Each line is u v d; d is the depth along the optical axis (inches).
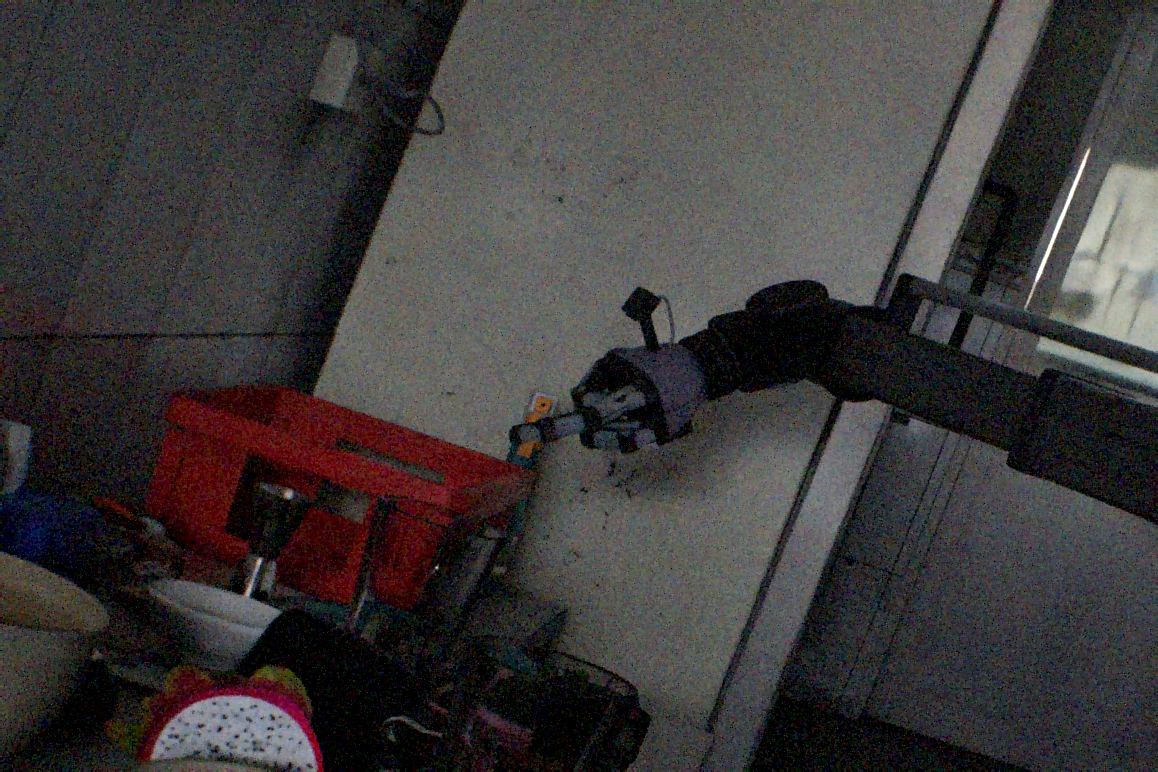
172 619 60.20
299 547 91.17
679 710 104.45
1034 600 237.42
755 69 101.24
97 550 66.26
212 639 60.19
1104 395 64.10
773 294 78.10
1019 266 230.88
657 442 77.71
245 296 93.45
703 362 76.40
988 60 100.81
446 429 103.48
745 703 104.30
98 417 81.59
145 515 72.80
